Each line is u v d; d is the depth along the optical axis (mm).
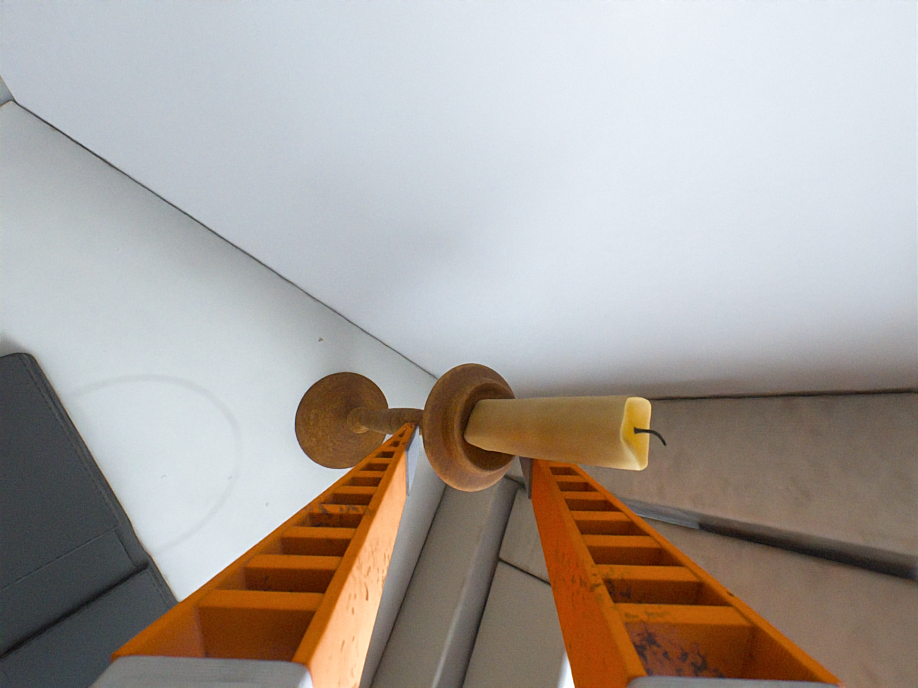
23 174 161
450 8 74
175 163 159
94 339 165
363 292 197
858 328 101
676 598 61
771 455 128
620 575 61
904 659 94
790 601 115
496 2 70
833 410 122
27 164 162
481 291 155
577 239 112
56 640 137
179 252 189
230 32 96
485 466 108
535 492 106
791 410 131
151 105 132
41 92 151
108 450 161
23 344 152
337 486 89
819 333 108
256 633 55
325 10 83
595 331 148
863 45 57
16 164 160
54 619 140
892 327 97
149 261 181
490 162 100
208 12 94
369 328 239
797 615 112
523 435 89
